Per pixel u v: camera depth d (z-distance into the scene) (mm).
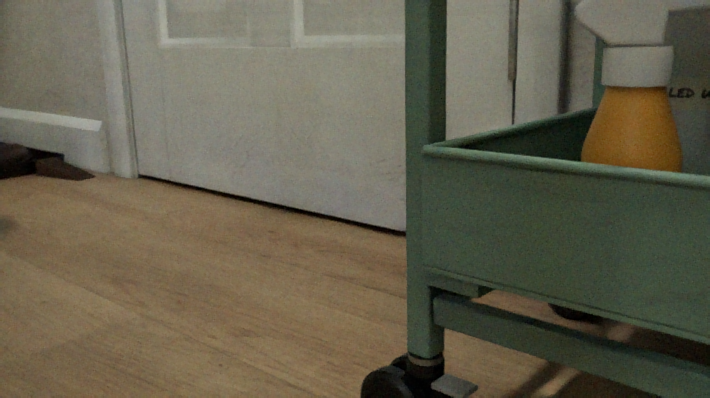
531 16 700
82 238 927
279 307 678
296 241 889
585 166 323
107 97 1297
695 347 573
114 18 1237
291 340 605
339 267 788
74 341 614
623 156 360
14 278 779
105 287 744
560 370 541
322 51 926
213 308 680
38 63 1495
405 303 680
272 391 520
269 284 740
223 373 550
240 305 686
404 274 760
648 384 338
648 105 358
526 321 382
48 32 1436
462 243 380
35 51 1493
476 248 374
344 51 899
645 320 319
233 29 1056
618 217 318
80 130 1395
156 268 800
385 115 874
